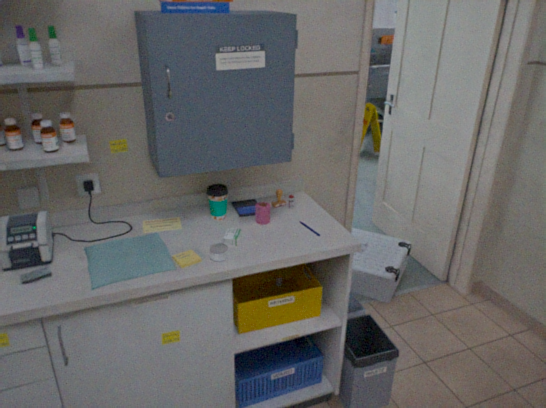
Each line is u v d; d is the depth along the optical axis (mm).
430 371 2318
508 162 2576
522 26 2258
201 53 1448
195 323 1598
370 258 2942
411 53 3045
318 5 1813
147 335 1545
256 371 2142
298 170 2089
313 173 2125
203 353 1667
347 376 2030
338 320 1894
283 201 1981
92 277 1464
